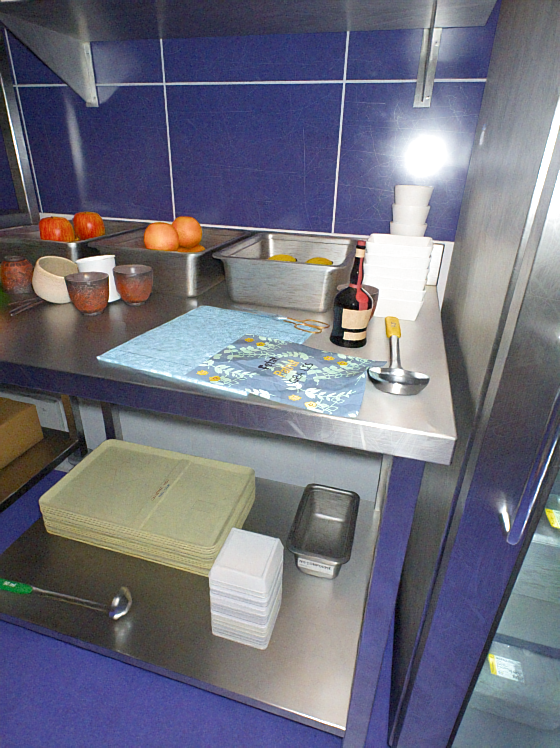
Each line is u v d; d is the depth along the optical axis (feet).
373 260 2.621
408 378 1.707
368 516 4.363
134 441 5.385
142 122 3.740
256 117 3.477
